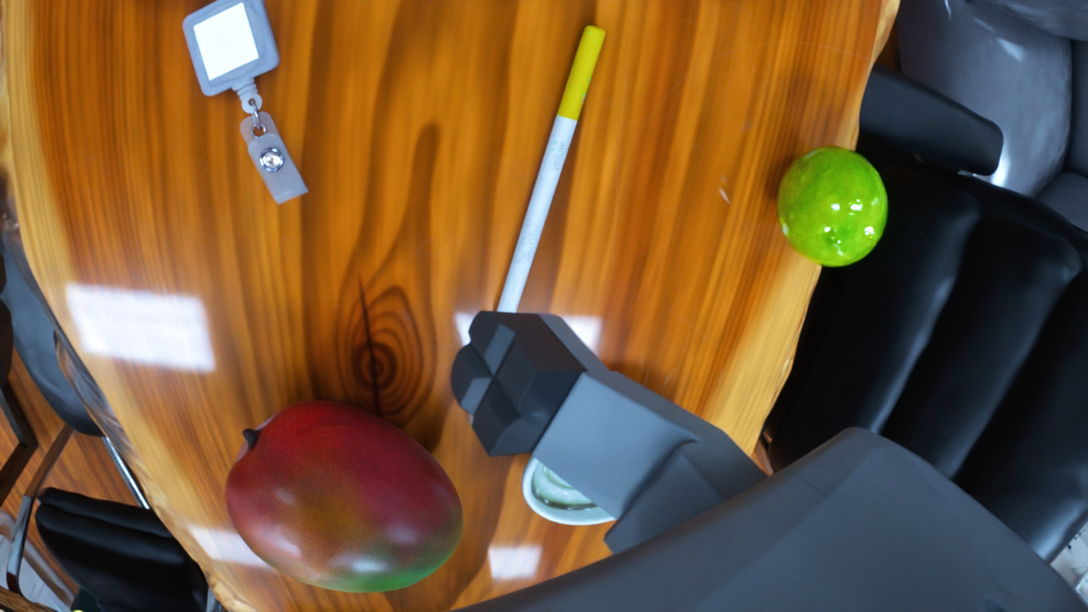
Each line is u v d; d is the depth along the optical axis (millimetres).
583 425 72
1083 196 599
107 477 1149
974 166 351
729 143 212
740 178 221
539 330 77
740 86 201
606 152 204
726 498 55
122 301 189
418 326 225
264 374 221
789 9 188
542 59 183
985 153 342
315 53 166
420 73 178
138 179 169
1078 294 274
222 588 318
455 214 205
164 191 174
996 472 341
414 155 191
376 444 196
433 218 204
